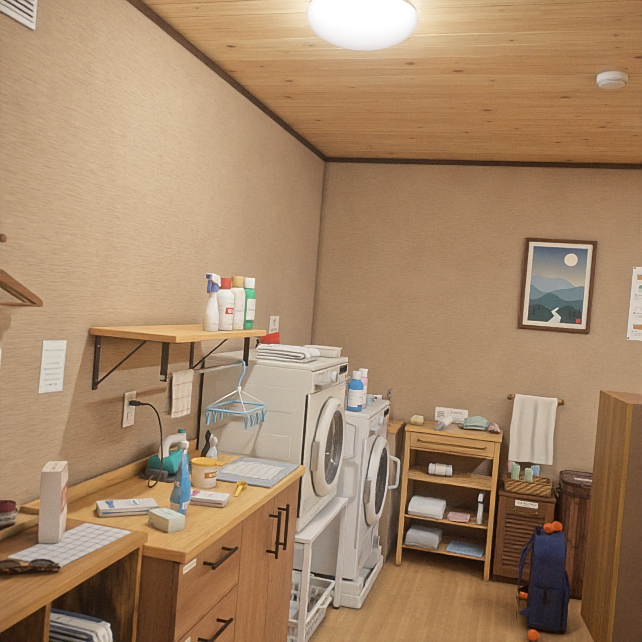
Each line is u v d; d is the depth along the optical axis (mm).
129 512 2018
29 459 1936
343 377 3346
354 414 3475
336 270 4513
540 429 4093
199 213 2830
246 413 2620
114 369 2186
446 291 4326
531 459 4111
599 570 2882
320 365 2931
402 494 4073
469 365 4290
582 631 3406
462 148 3981
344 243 4498
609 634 2699
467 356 4293
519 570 3465
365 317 4463
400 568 4041
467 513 4190
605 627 2731
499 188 4239
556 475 4156
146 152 2398
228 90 3003
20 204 1818
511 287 4222
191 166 2729
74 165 2022
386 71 2772
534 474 4073
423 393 4366
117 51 2183
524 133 3549
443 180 4329
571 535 3801
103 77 2123
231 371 2924
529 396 4118
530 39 2339
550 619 3343
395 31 2161
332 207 4519
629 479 2681
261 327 3639
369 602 3547
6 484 1854
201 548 1864
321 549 3521
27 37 1792
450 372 4321
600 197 4087
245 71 2909
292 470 2680
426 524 4363
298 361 2913
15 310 1832
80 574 1480
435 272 4344
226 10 2296
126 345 2376
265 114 3445
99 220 2164
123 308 2338
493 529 4255
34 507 1806
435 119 3417
